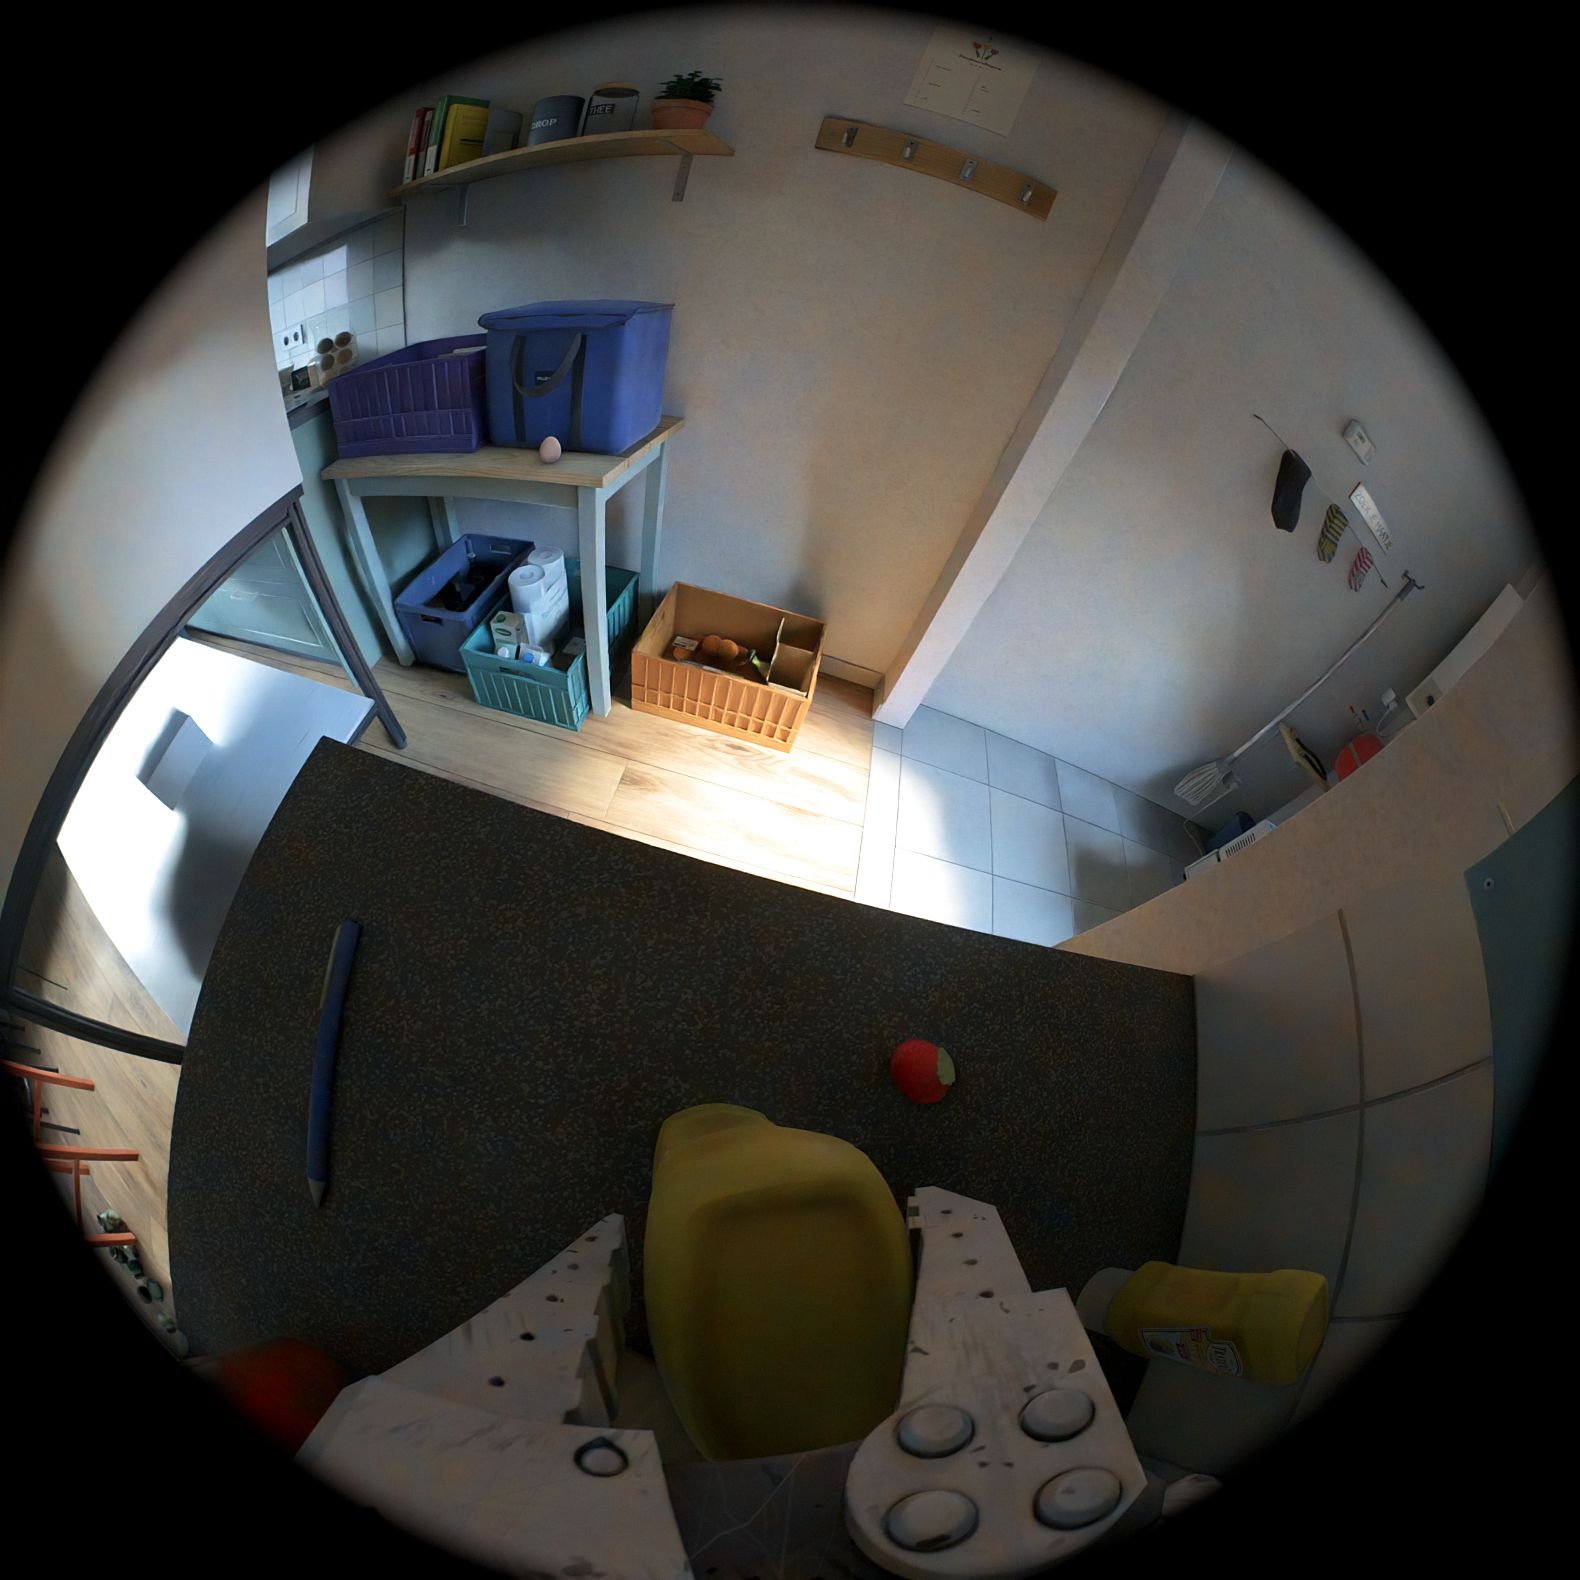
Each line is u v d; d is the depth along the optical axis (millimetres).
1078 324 524
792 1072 194
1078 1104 207
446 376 558
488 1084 162
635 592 1404
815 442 982
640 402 718
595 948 202
